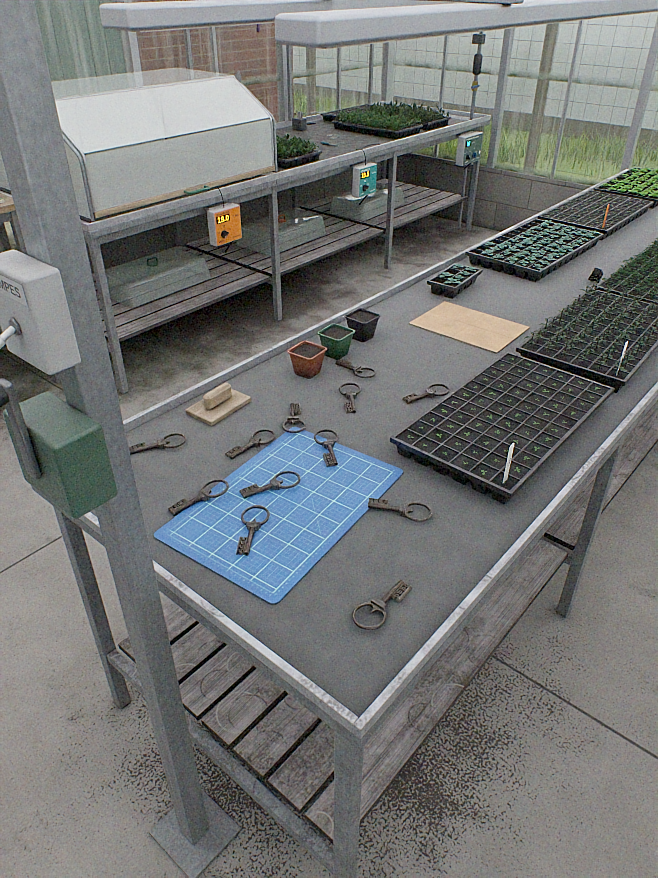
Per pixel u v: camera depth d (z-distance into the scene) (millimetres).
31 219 731
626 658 1998
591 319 1957
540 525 1276
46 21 4263
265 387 1722
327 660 1045
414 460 1470
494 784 1688
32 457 843
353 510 1328
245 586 1164
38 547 2370
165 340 3686
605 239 2674
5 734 1793
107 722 1822
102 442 852
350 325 1920
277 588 1161
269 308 4037
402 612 1123
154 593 1106
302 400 1671
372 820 1615
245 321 3887
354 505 1340
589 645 2035
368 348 1901
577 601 2177
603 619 2117
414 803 1649
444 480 1413
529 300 2180
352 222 4574
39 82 669
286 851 1558
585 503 2180
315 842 1352
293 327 3825
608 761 1738
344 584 1173
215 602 1139
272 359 1846
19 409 803
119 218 2816
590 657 2000
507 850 1562
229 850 1559
